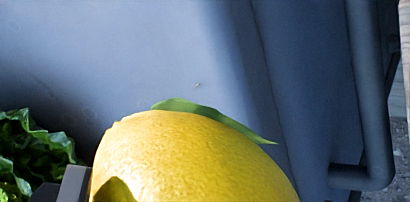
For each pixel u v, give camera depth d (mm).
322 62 431
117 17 302
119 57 320
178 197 146
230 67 298
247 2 304
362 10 351
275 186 154
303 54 391
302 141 396
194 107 190
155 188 148
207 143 156
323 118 439
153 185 149
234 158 154
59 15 318
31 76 362
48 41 335
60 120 379
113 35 311
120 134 168
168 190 147
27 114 343
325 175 449
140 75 322
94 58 329
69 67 342
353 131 526
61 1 311
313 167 420
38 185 387
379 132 405
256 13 334
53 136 341
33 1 319
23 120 347
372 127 403
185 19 284
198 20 282
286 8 357
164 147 155
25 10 326
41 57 346
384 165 422
